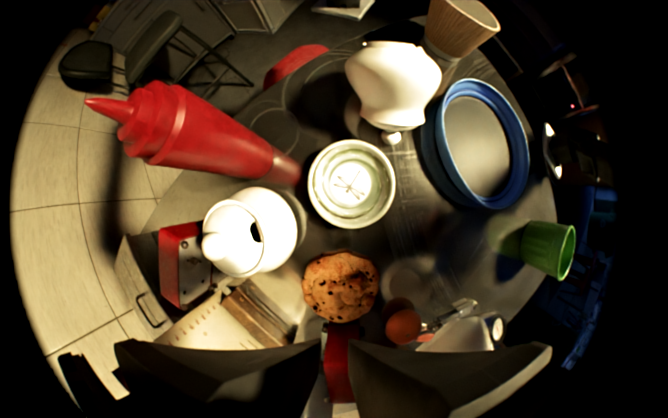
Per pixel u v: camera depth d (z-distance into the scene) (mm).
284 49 929
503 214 186
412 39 183
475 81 149
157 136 71
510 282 188
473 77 173
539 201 166
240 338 205
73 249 155
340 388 163
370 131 210
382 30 189
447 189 201
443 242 207
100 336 132
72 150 184
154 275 236
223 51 989
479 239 197
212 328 185
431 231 208
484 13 68
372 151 193
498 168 179
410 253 215
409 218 212
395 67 108
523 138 142
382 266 221
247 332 222
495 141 175
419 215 210
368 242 222
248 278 250
